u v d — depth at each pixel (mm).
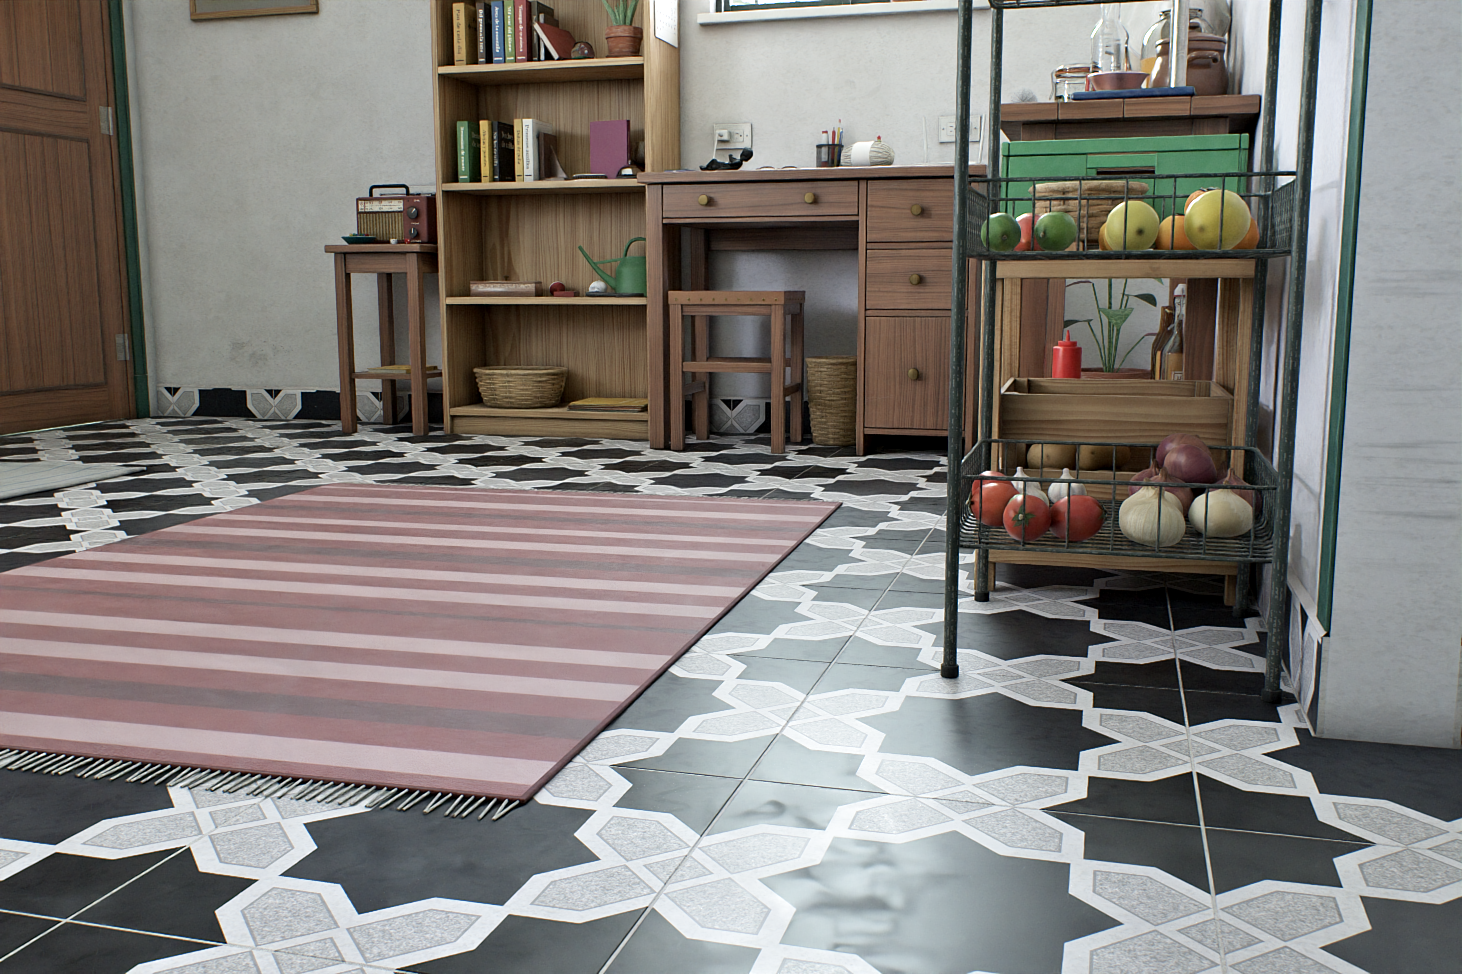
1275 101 1777
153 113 4614
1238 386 1905
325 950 951
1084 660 1673
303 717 1442
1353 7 1389
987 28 3827
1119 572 2177
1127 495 2006
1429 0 1265
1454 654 1342
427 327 4448
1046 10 3776
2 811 1203
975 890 1043
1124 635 1791
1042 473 2033
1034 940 963
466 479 3219
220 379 4697
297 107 4461
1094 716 1458
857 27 3925
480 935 973
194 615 1885
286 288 4572
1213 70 2675
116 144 4524
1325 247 1511
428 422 4489
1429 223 1292
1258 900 1025
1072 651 1714
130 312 4618
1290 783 1263
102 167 4469
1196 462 1746
